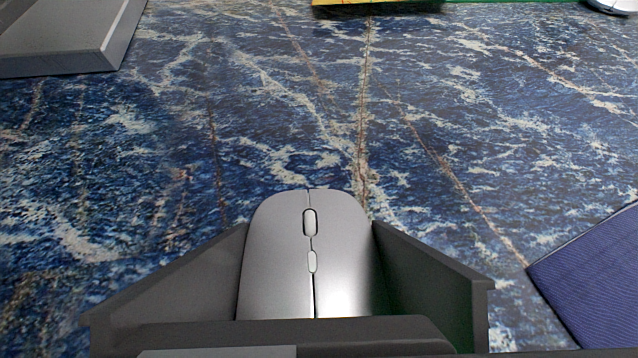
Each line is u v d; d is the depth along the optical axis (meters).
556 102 0.179
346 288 0.090
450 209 0.132
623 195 0.140
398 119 0.166
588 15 0.248
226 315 0.082
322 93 0.177
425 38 0.218
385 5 0.247
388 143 0.155
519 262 0.119
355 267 0.095
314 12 0.236
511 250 0.122
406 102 0.175
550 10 0.252
